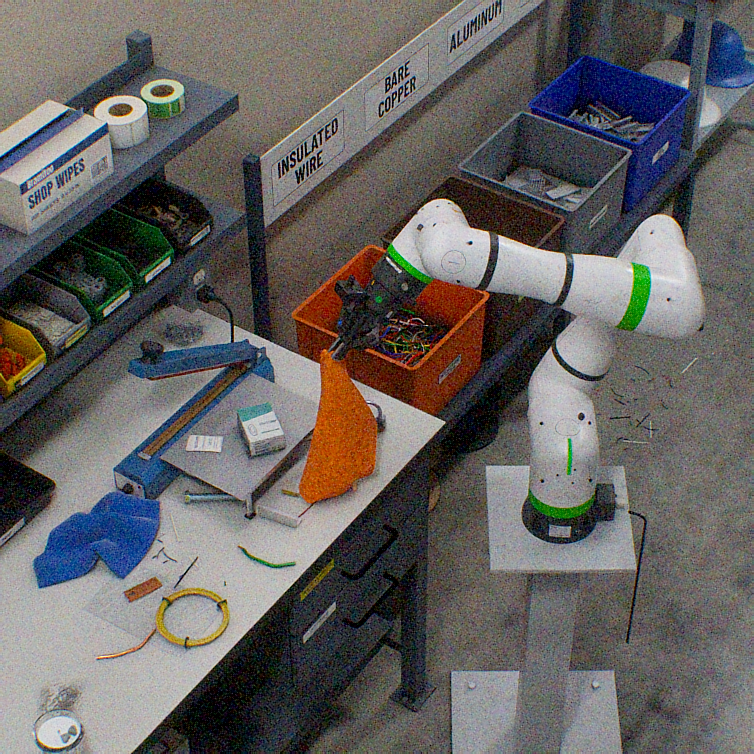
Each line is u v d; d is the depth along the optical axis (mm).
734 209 5565
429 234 2988
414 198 4782
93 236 3408
